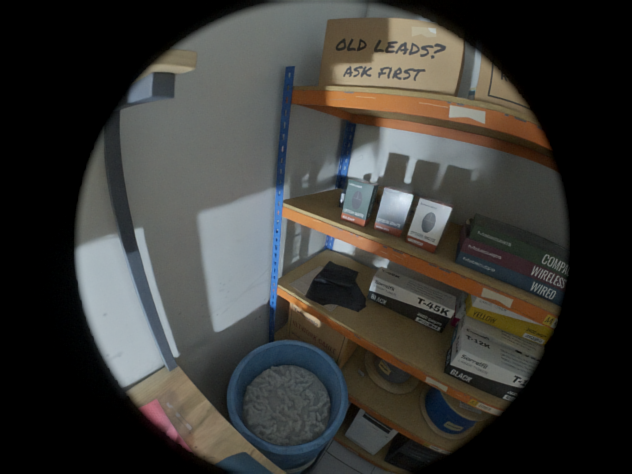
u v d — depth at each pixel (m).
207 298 0.718
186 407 0.538
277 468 0.447
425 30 0.446
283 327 1.210
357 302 0.924
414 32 0.461
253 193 0.724
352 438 1.099
